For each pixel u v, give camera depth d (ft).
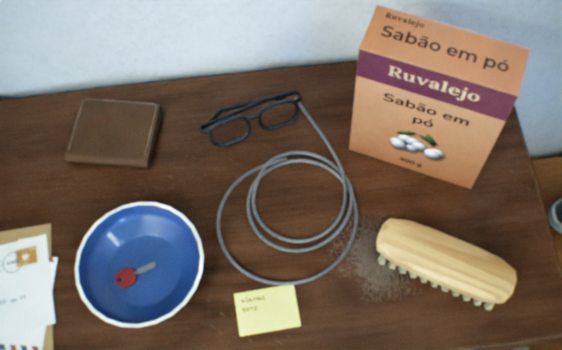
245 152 2.678
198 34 2.668
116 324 2.267
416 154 2.491
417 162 2.543
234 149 2.685
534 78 3.220
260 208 2.567
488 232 2.491
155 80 2.932
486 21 2.766
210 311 2.395
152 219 2.503
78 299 2.429
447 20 2.738
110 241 2.481
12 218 2.583
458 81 1.998
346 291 2.411
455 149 2.353
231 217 2.555
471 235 2.489
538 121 3.640
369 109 2.335
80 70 2.802
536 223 2.500
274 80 2.827
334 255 2.473
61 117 2.784
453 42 2.043
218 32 2.670
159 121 2.741
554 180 3.902
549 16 2.767
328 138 2.693
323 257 2.471
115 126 2.686
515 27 2.821
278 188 2.602
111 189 2.625
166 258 2.469
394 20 2.087
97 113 2.717
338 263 2.459
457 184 2.577
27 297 2.426
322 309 2.384
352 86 2.800
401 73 2.074
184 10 2.524
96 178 2.649
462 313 2.359
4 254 2.505
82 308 2.413
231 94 2.803
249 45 2.770
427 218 2.525
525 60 2.005
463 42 2.042
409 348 2.311
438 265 2.286
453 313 2.360
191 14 2.550
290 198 2.582
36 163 2.690
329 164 2.634
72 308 2.414
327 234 2.511
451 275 2.268
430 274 2.276
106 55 2.727
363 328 2.349
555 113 3.572
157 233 2.507
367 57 2.067
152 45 2.701
